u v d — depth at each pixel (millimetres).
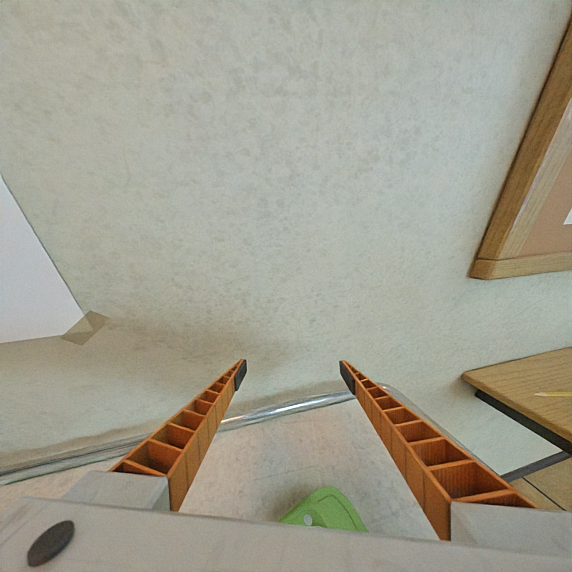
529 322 333
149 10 107
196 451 80
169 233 155
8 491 215
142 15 108
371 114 152
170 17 110
